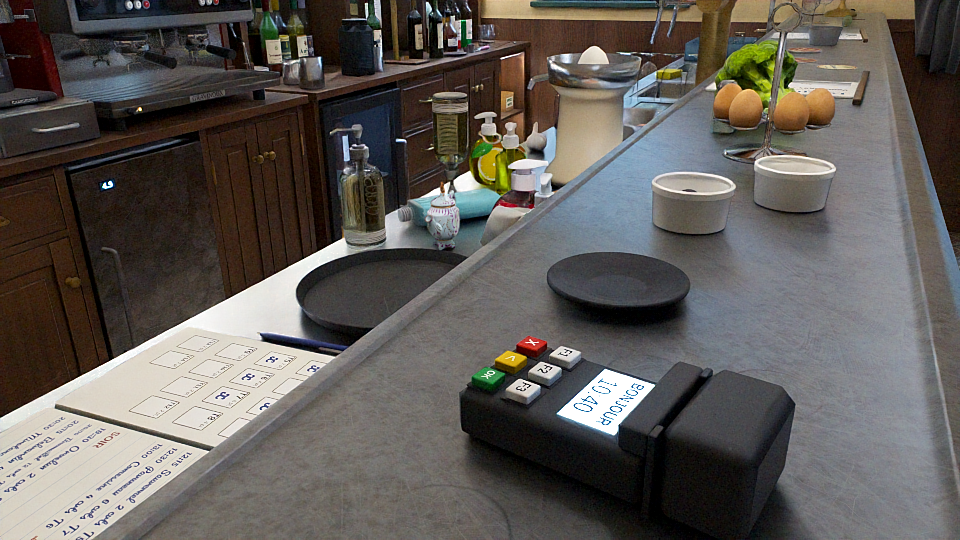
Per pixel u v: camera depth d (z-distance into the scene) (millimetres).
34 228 1903
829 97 998
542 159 1886
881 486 396
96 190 2035
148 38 2401
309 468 412
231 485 400
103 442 747
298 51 3295
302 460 419
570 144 1582
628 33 4351
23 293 1911
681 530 365
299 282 1110
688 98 1513
